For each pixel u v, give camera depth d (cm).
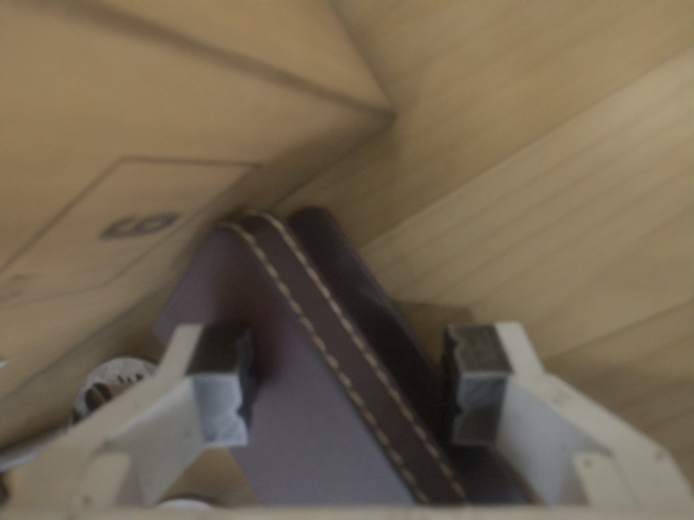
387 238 12.3
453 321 11.9
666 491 6.8
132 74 5.3
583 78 10.2
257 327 10.0
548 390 8.5
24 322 11.4
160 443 8.7
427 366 11.9
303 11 9.4
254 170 9.8
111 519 5.8
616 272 10.4
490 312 11.5
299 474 11.0
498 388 9.1
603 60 10.0
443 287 11.9
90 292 11.9
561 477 8.4
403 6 11.4
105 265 10.6
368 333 12.4
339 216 12.8
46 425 18.7
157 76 5.6
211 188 9.6
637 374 10.5
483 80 10.9
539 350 11.2
